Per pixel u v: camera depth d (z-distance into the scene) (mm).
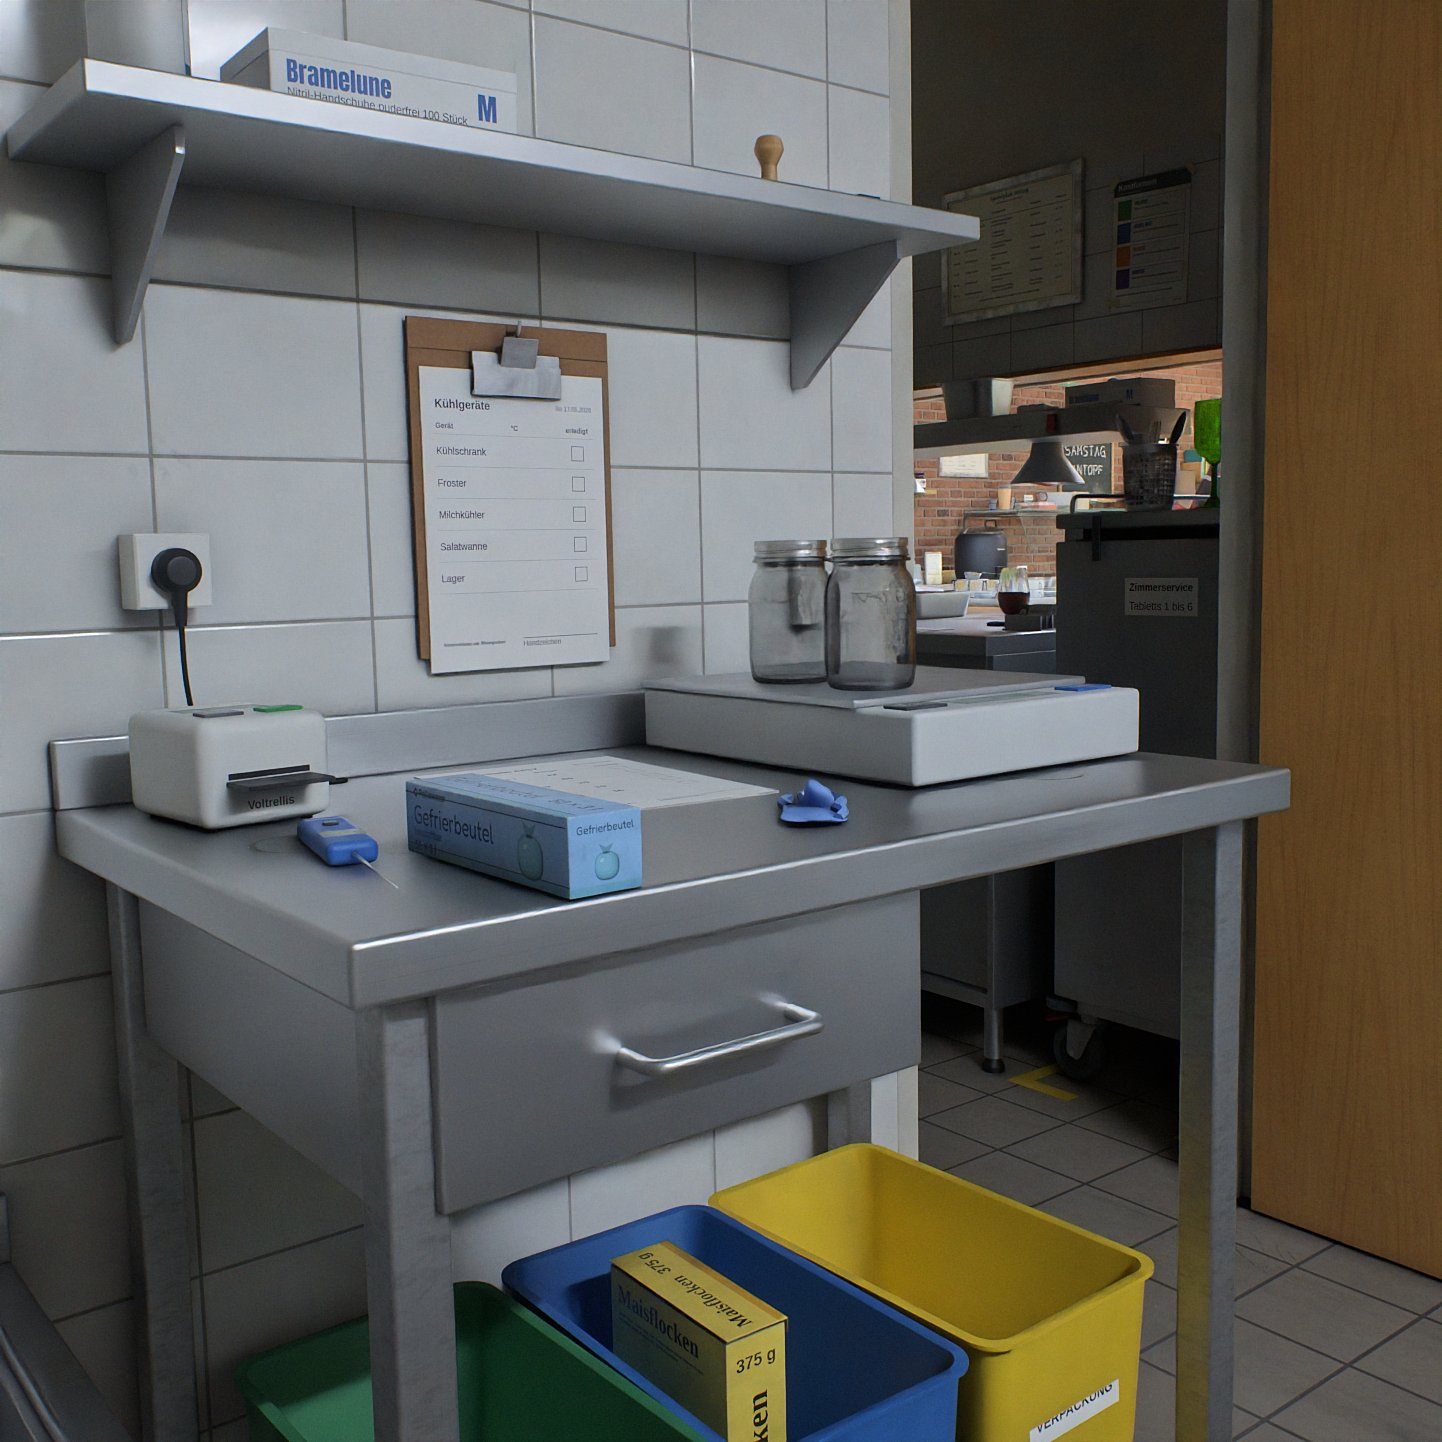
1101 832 1206
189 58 1159
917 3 3956
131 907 1256
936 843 1087
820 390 1777
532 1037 911
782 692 1403
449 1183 883
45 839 1276
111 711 1302
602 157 1313
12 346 1232
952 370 3967
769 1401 1332
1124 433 2902
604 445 1584
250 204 1344
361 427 1425
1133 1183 2612
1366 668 2248
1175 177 3388
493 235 1496
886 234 1573
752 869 984
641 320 1613
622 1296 1436
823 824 1134
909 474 1878
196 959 1142
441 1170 880
